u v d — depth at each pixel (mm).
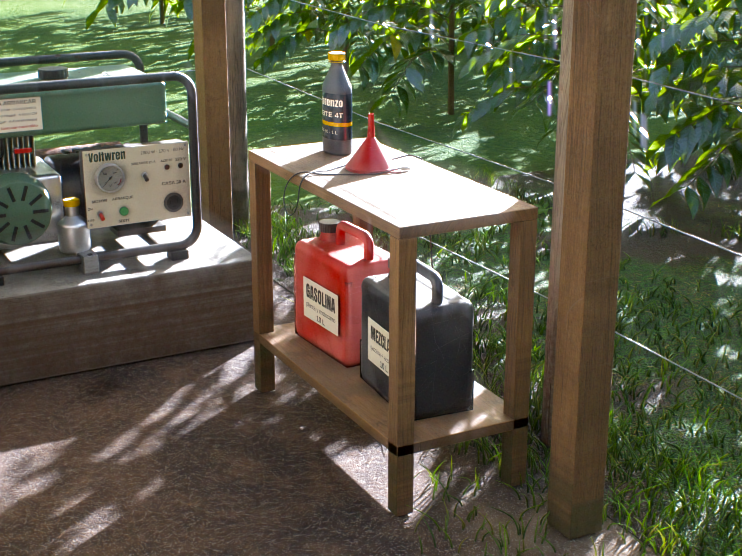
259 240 3051
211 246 3557
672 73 4350
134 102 3321
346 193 2624
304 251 2999
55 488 2702
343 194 2616
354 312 2873
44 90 3148
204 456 2848
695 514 2595
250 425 3004
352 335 2890
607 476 2694
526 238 2533
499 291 3829
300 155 2958
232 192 4505
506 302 3746
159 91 3347
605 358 2400
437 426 2620
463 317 2609
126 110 3317
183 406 3108
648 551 2462
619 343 3510
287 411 3081
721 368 3339
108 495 2673
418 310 2572
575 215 2317
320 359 2968
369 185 2689
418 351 2588
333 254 2921
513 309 2589
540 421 2983
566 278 2372
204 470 2783
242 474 2766
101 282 3258
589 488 2478
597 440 2451
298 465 2807
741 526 2549
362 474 2767
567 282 2371
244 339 3499
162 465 2806
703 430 2977
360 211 2521
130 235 3659
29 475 2759
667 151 4303
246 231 4442
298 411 3081
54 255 3473
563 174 2693
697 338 3548
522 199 4989
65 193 3377
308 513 2602
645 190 5129
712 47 4341
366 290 2752
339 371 2899
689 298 3870
